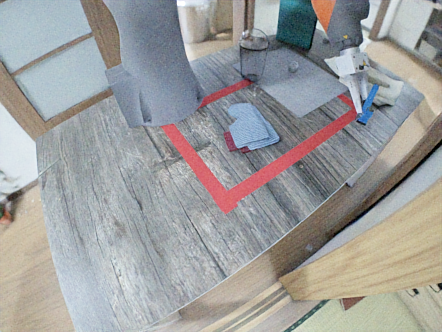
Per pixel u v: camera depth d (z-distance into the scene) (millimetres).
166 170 518
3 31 639
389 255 305
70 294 357
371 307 886
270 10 1410
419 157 489
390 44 2507
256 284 1013
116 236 430
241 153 538
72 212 460
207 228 438
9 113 897
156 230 438
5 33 651
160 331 890
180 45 492
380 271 339
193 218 451
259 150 542
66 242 419
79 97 1133
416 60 2298
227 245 418
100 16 871
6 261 1035
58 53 888
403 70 2104
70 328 862
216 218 450
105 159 543
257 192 479
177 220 449
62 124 632
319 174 498
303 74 718
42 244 1120
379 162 1381
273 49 824
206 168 517
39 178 516
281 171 506
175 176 508
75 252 408
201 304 967
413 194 311
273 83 688
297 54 803
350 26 478
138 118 585
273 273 1039
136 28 378
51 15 739
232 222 444
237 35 1530
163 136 578
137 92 532
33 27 723
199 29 2221
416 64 2229
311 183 486
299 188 480
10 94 840
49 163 544
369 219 543
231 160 528
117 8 338
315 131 572
